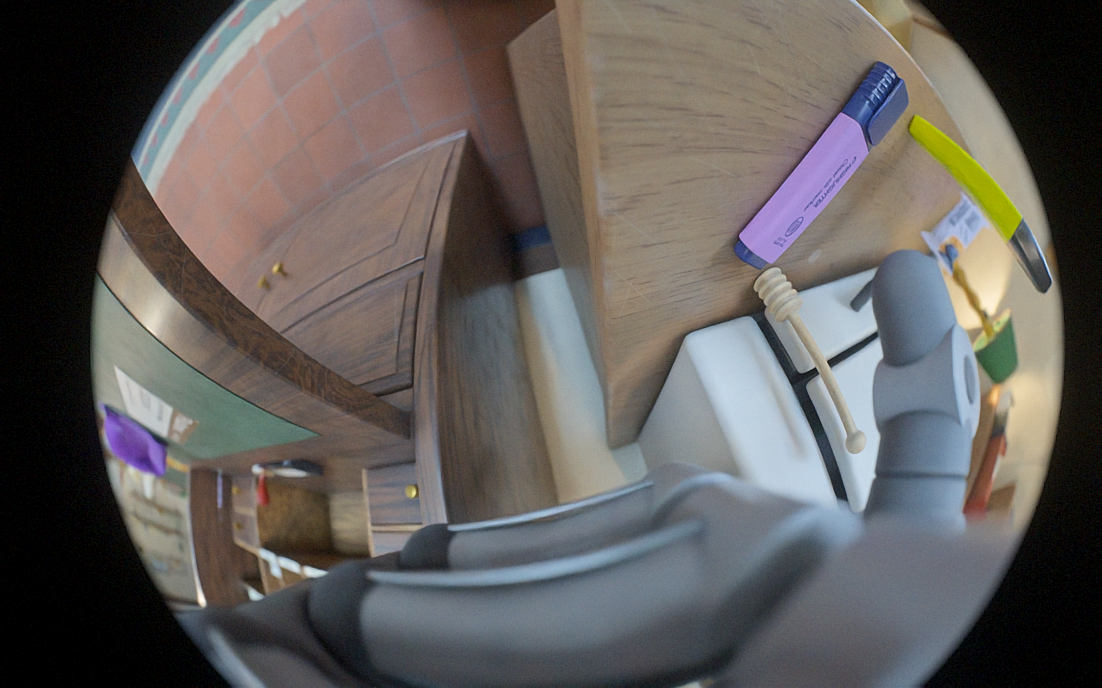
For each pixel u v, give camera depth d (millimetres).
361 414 124
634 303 128
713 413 139
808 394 134
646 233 93
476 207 477
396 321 217
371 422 131
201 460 119
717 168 73
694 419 170
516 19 330
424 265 257
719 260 115
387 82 364
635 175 72
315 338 227
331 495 494
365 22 190
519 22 339
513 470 294
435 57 360
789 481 106
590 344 529
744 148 66
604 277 112
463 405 222
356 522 460
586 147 70
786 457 113
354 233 330
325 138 398
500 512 215
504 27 343
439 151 460
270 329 71
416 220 307
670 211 86
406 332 211
